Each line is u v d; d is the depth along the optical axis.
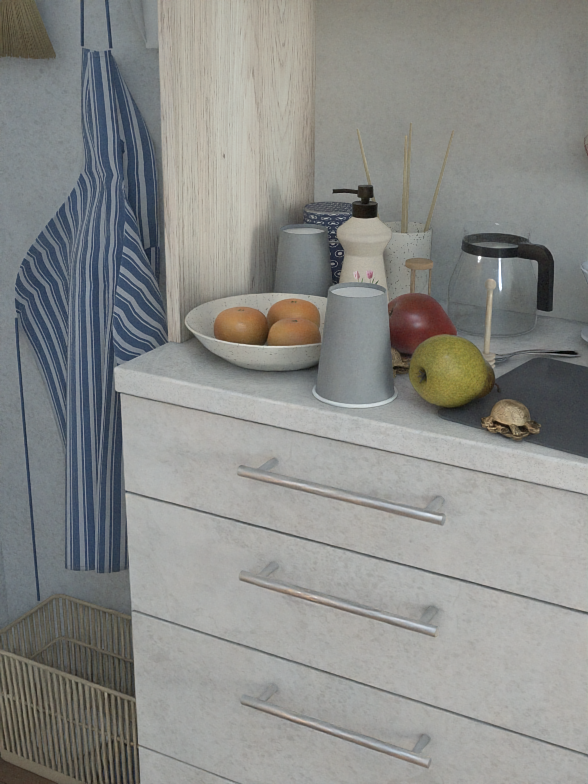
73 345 1.820
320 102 1.565
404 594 1.215
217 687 1.389
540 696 1.172
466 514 1.148
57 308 1.915
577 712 1.156
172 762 1.469
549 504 1.101
